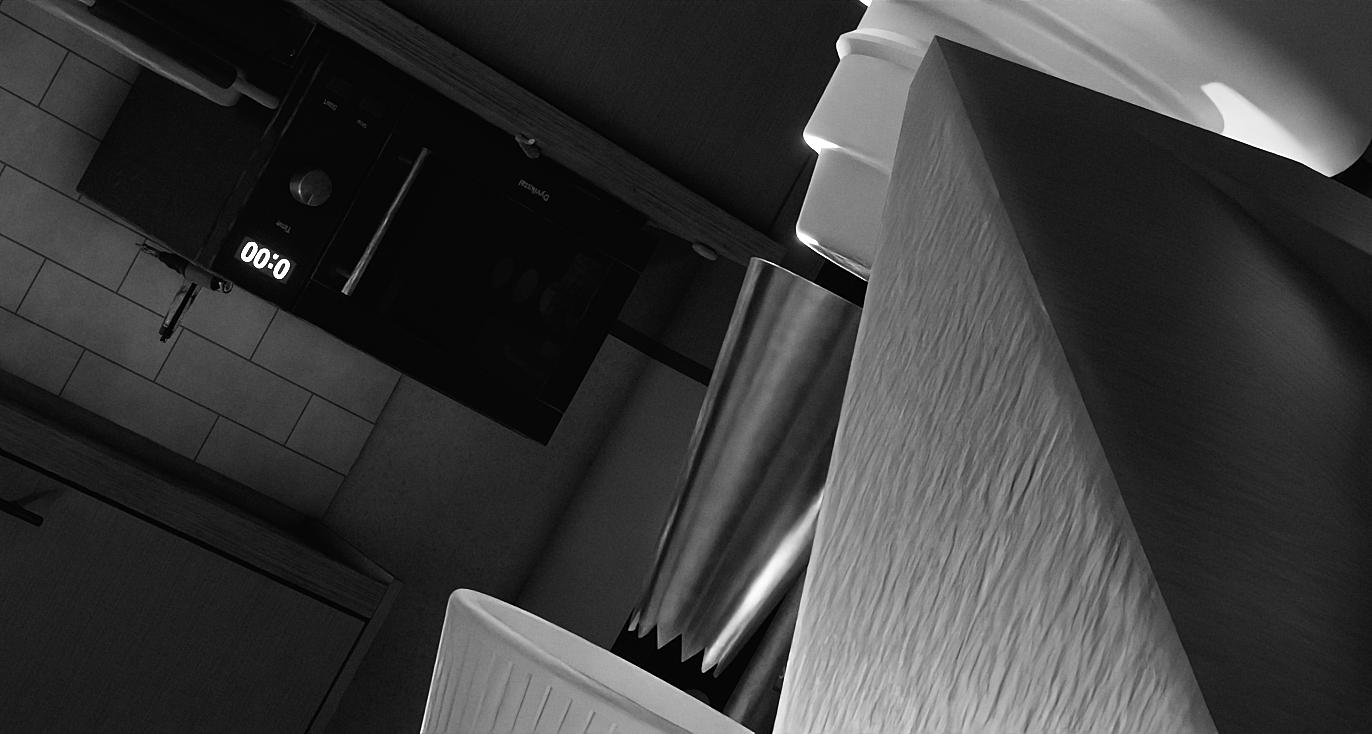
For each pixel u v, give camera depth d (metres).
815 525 0.241
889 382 0.059
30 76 3.624
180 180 3.470
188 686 3.671
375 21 3.170
